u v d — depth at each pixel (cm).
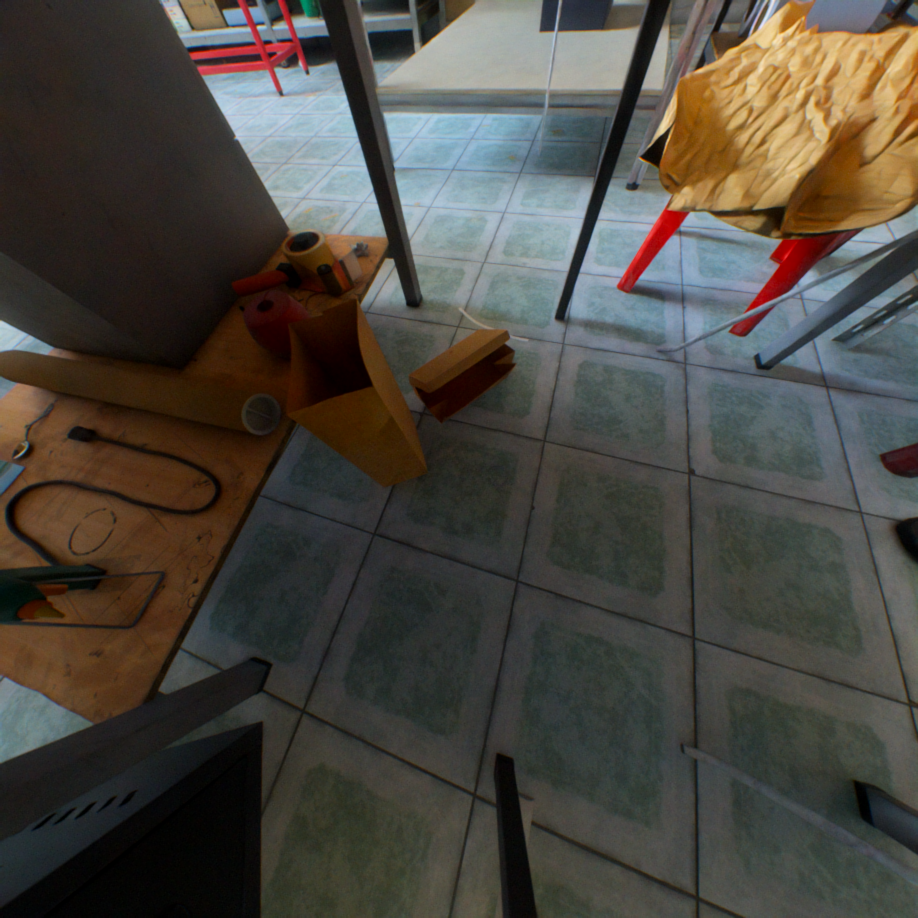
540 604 46.9
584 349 69.2
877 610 42.7
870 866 32.1
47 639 34.8
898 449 50.2
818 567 45.8
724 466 54.2
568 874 34.0
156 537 39.5
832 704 38.6
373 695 43.4
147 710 30.2
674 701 40.2
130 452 46.2
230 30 191.1
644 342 68.6
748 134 44.2
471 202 102.2
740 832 34.3
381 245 65.8
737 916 31.5
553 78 86.3
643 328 70.5
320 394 38.4
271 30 185.5
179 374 53.1
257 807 38.1
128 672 32.6
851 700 38.6
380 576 50.7
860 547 46.5
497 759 38.1
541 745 39.4
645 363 66.0
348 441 37.4
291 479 60.4
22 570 31.1
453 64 100.0
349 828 37.2
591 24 103.7
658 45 92.1
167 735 30.6
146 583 36.9
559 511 53.1
